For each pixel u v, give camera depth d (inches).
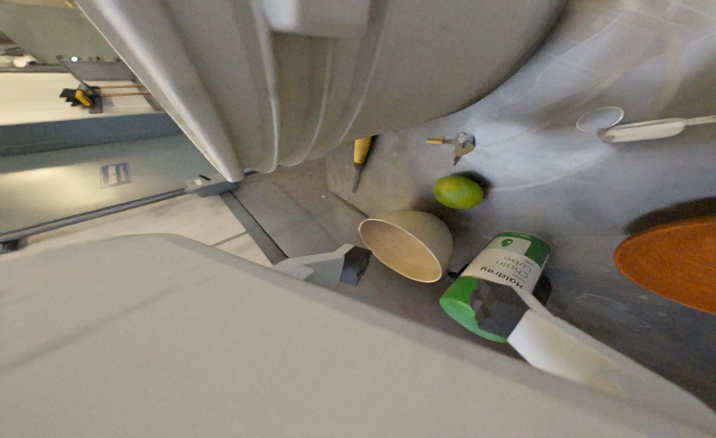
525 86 6.53
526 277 7.51
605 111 5.67
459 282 7.94
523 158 7.82
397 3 2.17
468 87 5.38
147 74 5.52
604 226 7.31
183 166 38.81
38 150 39.86
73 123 40.35
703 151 4.96
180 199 22.29
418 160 11.70
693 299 5.67
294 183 26.38
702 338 7.27
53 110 45.16
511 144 7.82
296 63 2.05
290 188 25.37
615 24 4.77
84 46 113.35
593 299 9.29
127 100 56.39
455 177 9.41
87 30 110.31
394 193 15.44
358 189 19.28
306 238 18.74
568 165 6.98
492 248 9.29
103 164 37.63
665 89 4.82
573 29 5.22
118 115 43.71
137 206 19.80
